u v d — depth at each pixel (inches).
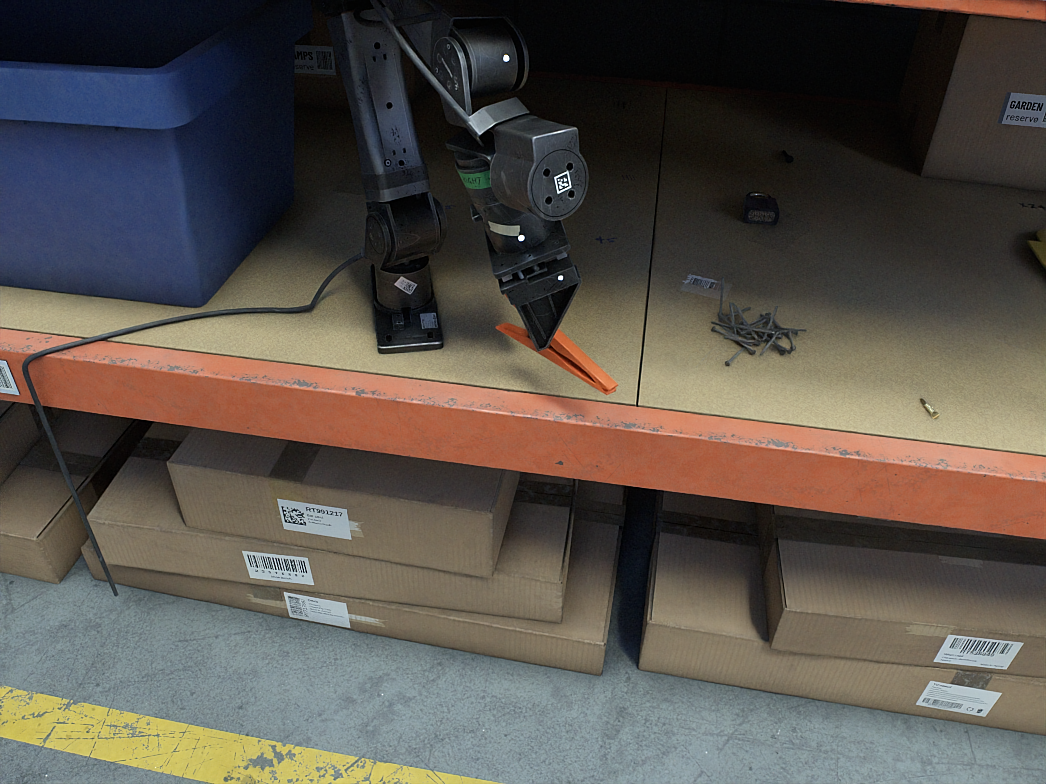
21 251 40.24
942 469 33.16
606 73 75.80
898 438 34.63
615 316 41.07
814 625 44.71
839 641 45.24
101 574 54.34
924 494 34.05
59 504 54.26
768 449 34.01
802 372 37.87
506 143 27.24
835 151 57.98
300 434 37.92
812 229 48.73
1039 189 53.92
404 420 36.36
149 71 32.28
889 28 69.43
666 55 73.97
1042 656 43.94
